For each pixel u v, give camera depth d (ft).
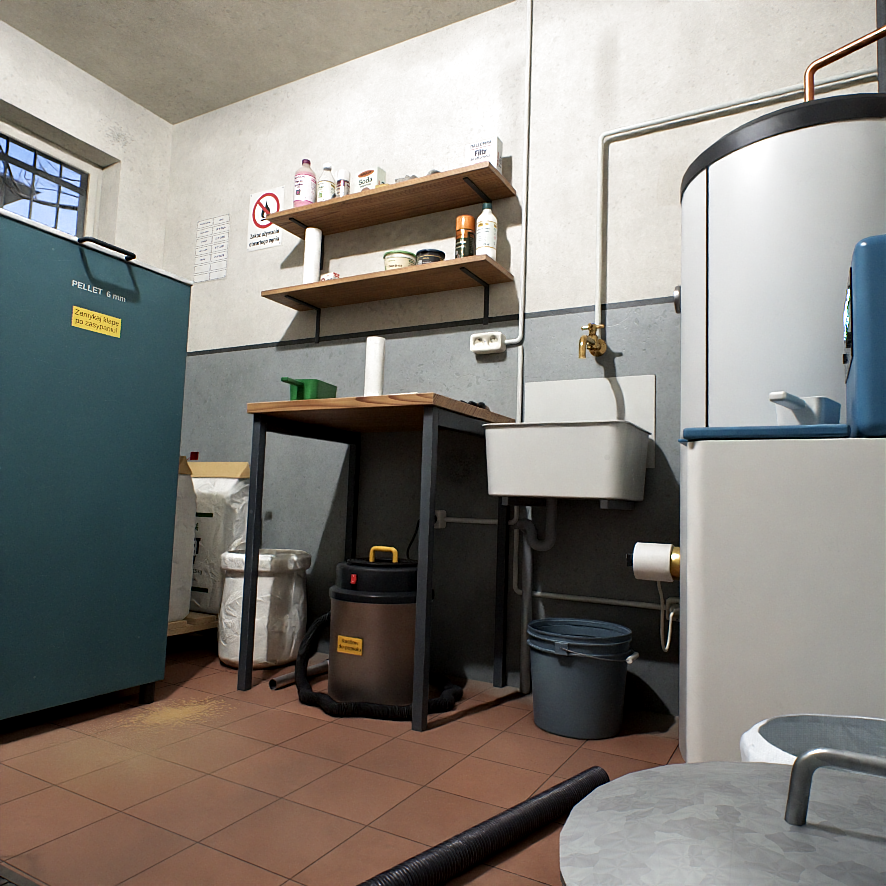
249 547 6.592
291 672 6.797
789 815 1.063
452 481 7.523
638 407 6.569
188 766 4.624
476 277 7.236
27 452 5.030
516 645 6.974
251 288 9.367
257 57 8.859
